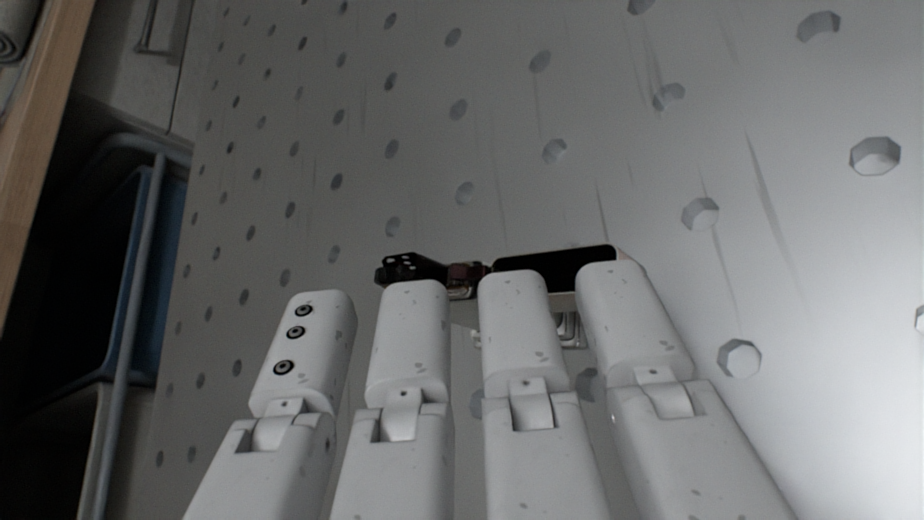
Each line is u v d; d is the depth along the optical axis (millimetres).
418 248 275
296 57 432
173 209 845
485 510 209
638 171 205
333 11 411
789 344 158
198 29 959
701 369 172
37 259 1155
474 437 222
